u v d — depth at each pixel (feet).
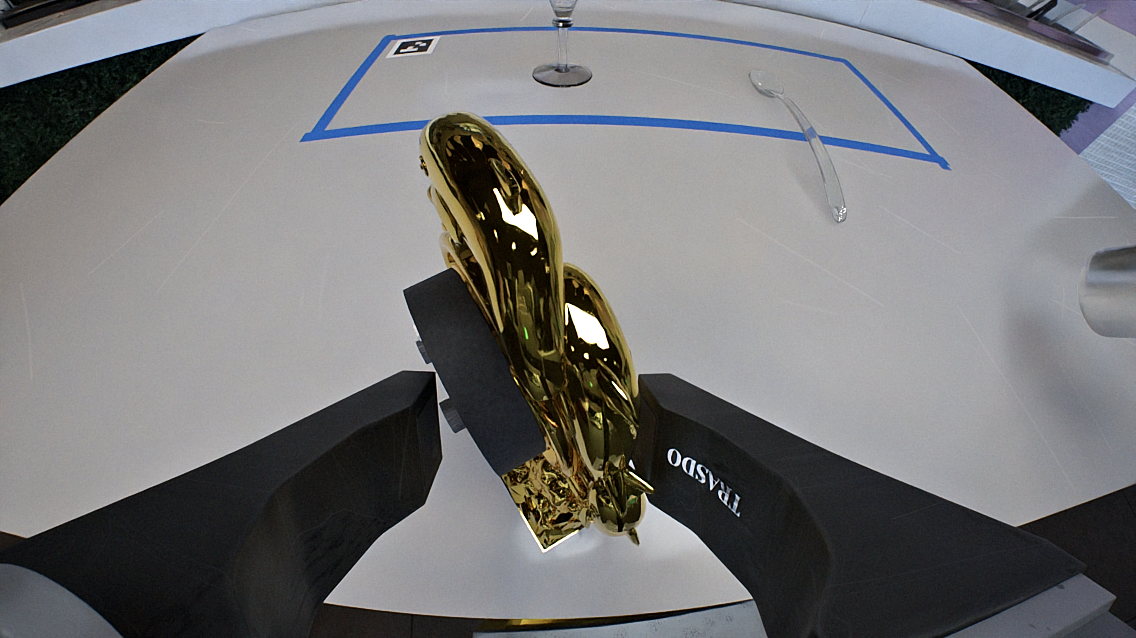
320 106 1.202
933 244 0.946
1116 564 2.357
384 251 0.838
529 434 0.311
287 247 0.839
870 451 0.628
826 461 0.191
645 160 1.042
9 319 0.679
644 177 1.001
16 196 0.972
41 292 0.733
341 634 2.231
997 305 0.836
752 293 0.813
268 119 1.170
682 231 0.901
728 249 0.878
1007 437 0.634
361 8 1.843
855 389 0.697
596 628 1.256
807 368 0.720
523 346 0.196
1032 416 0.659
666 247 0.871
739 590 0.510
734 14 1.906
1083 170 1.402
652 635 1.243
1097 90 2.493
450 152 0.202
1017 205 1.119
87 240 0.845
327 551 0.177
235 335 0.705
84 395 0.596
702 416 0.251
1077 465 0.592
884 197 1.043
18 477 0.486
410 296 0.320
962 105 1.593
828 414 0.669
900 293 0.837
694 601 0.503
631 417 0.192
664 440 0.266
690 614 1.284
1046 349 0.762
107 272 0.781
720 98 1.280
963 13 2.224
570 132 1.102
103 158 1.087
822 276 0.850
